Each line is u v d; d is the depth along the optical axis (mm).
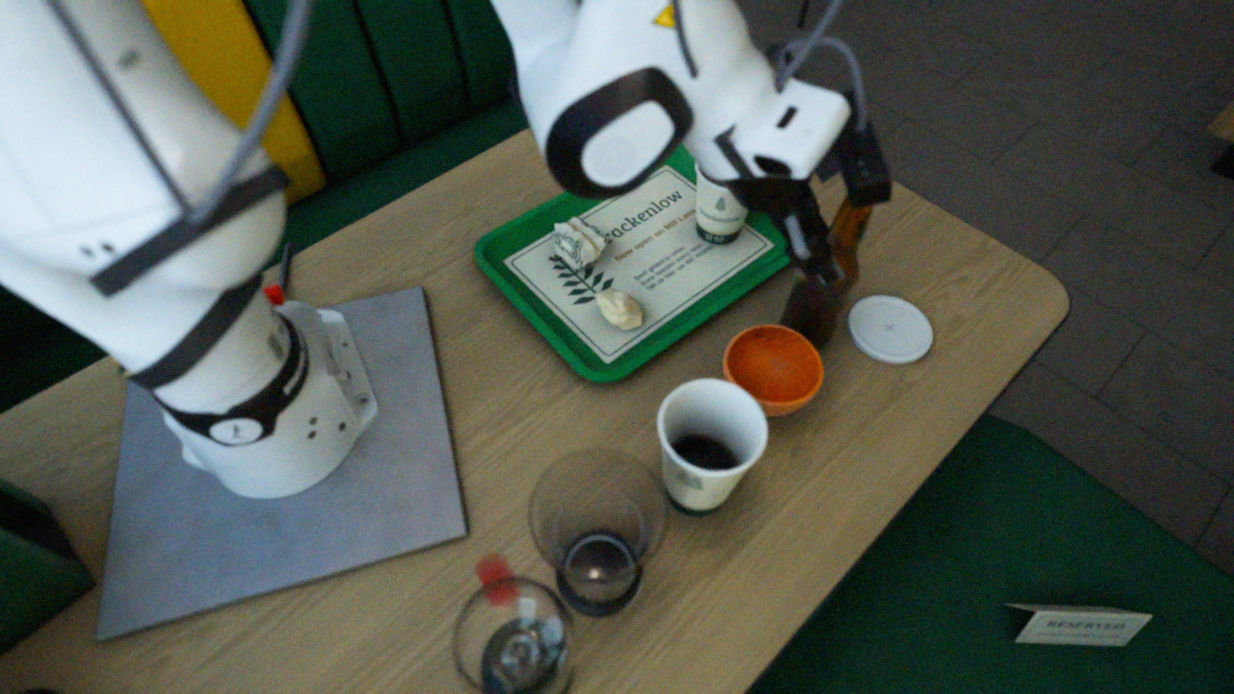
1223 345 1707
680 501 621
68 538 630
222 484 653
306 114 1202
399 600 602
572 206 881
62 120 335
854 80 510
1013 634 865
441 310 790
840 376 745
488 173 928
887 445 697
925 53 2437
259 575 604
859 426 709
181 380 502
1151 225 1948
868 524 648
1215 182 2057
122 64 348
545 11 528
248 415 554
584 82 467
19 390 1057
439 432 688
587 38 460
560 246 814
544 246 846
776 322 787
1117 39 2502
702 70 469
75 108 336
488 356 754
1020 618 876
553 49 531
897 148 2132
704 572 620
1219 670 853
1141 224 1950
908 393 733
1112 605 891
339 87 1211
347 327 752
